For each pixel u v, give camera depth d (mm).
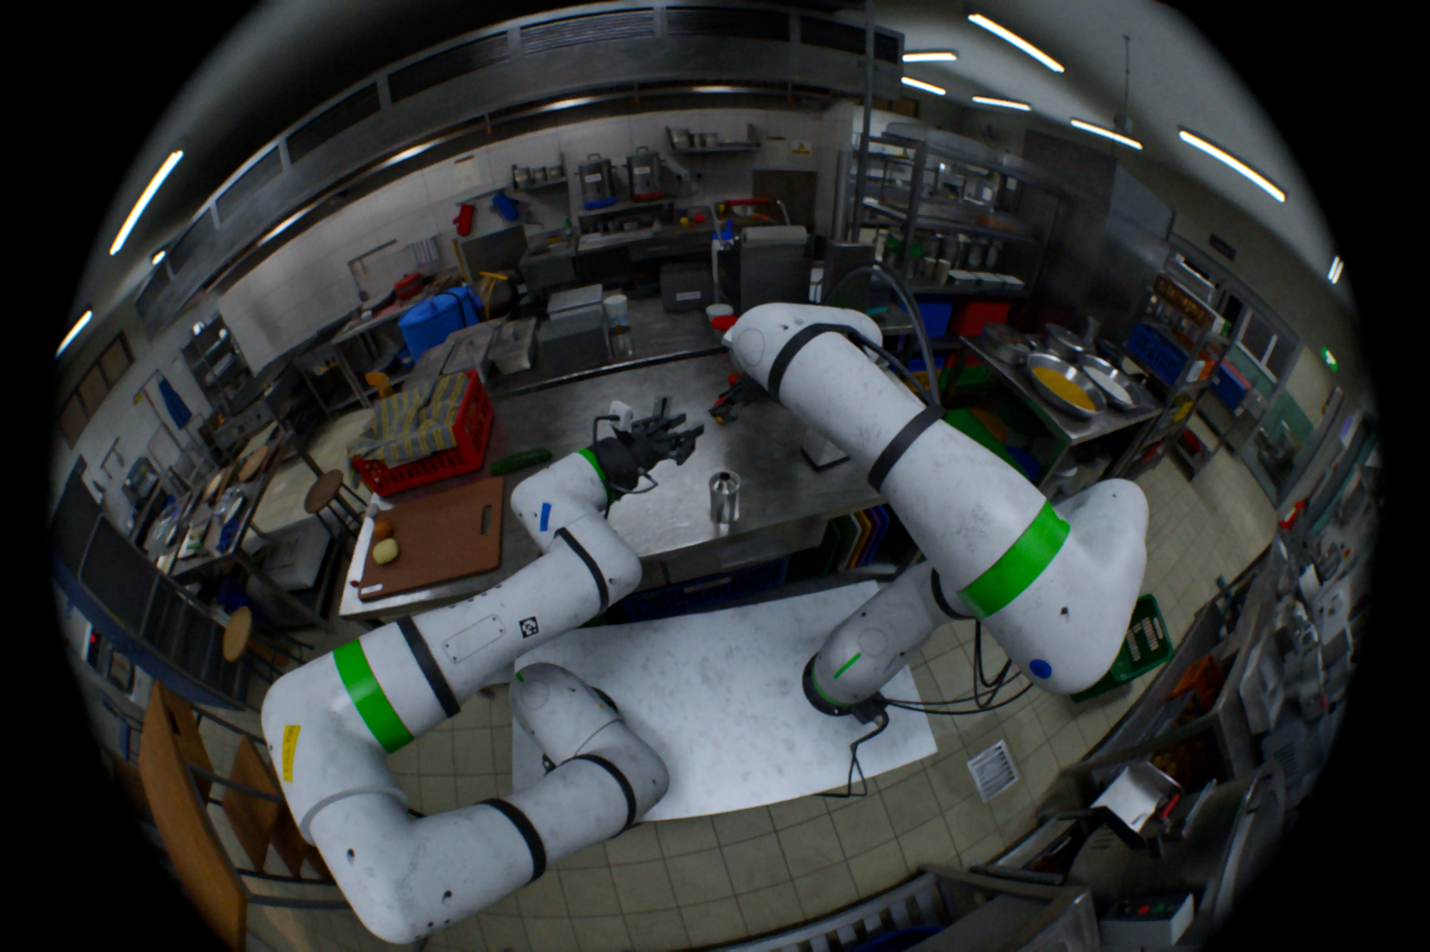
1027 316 2064
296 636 1453
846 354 378
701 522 902
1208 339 918
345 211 1968
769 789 639
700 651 839
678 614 1446
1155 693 936
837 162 2719
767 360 419
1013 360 1344
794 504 926
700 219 2826
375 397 3058
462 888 173
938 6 1108
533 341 1448
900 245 1687
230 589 1214
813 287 1712
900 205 1657
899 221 1518
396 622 324
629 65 1364
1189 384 1277
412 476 1012
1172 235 2297
